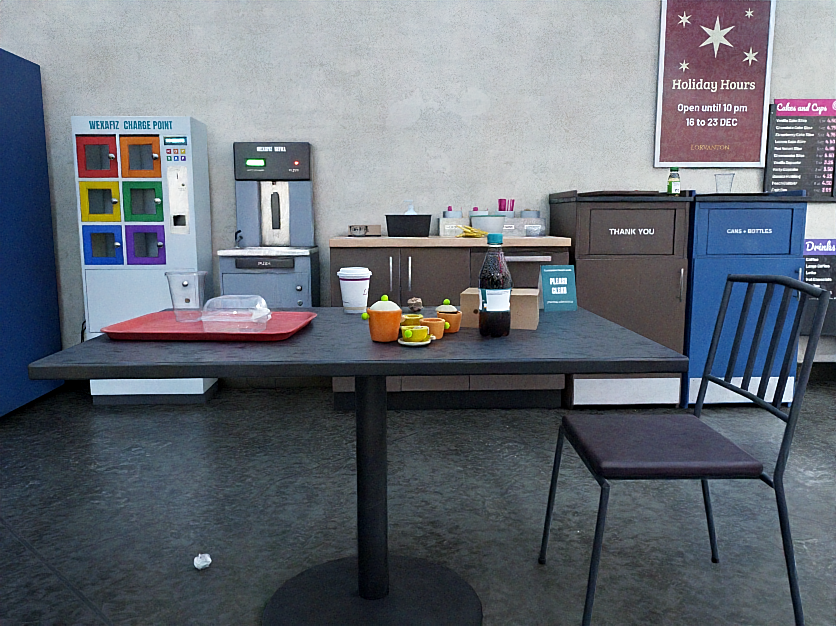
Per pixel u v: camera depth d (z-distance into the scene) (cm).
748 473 148.9
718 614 170.0
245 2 370.3
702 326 346.2
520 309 156.8
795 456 282.4
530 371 124.6
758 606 173.5
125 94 374.6
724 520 222.8
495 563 195.4
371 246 329.5
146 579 187.2
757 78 385.3
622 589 181.6
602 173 390.8
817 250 400.7
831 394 381.3
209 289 377.7
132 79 373.7
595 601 175.9
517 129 385.4
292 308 194.7
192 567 193.6
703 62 382.9
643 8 378.7
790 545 147.1
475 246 331.6
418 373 123.8
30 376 121.2
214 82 375.5
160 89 375.0
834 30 384.4
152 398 364.9
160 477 261.1
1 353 325.8
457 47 377.9
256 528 217.9
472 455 284.5
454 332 153.0
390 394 351.2
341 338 145.7
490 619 168.1
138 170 346.2
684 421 178.6
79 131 342.1
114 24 369.3
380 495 163.4
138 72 373.3
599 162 389.8
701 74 383.8
